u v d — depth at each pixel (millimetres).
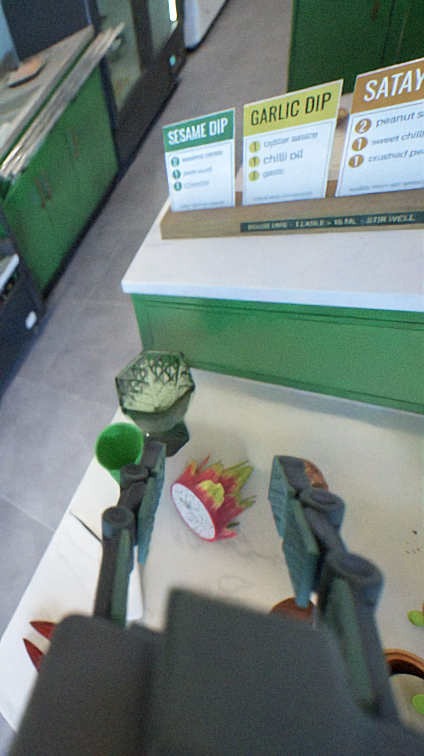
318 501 158
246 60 2698
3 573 1629
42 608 640
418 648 408
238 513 524
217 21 3251
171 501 619
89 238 2585
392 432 515
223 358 653
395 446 505
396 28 1417
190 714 61
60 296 2422
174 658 69
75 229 2466
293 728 57
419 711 346
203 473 536
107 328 2056
